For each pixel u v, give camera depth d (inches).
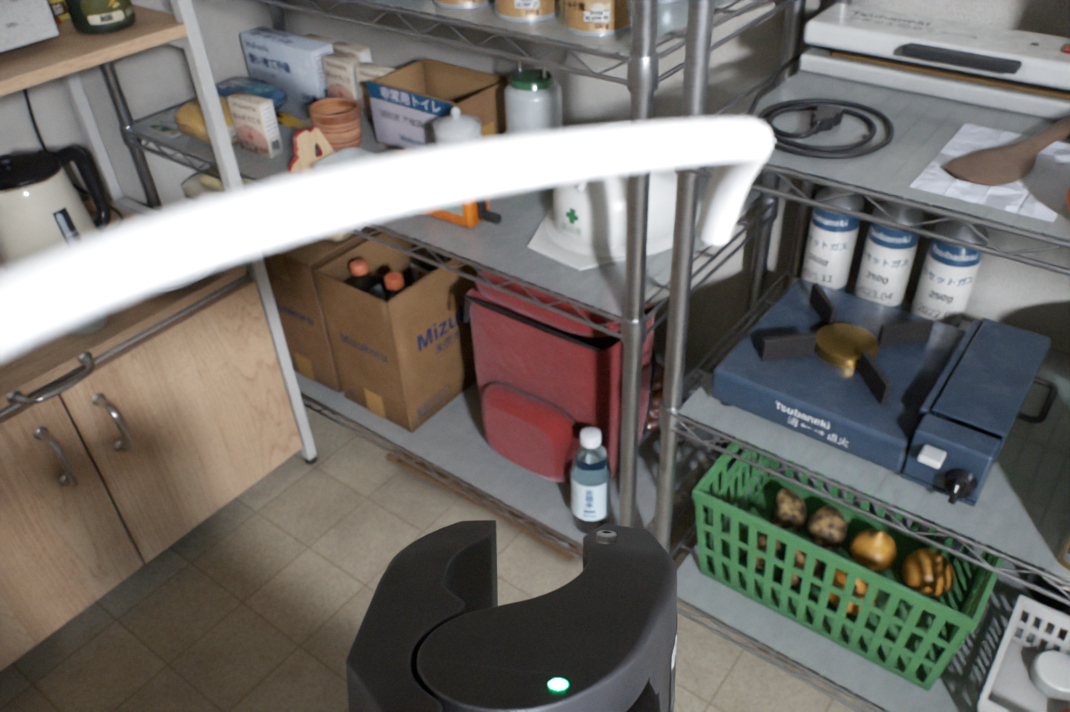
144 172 67.78
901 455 40.06
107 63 62.51
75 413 52.22
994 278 49.20
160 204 69.88
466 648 7.62
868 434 40.54
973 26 39.36
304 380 79.67
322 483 69.25
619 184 47.21
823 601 49.34
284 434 67.37
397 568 9.15
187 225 2.28
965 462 38.15
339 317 63.98
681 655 56.14
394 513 66.51
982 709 44.57
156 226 2.25
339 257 63.88
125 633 58.67
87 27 47.52
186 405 58.73
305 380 79.66
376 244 66.56
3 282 2.06
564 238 49.60
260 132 59.34
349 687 7.41
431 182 2.70
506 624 8.01
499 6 39.90
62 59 44.80
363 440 73.07
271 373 64.01
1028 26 41.79
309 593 60.84
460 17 62.63
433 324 63.89
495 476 68.00
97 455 54.48
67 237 52.87
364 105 64.91
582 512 56.80
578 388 54.73
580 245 48.94
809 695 53.69
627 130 3.21
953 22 39.89
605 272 53.31
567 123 61.81
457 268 63.86
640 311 43.41
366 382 66.66
